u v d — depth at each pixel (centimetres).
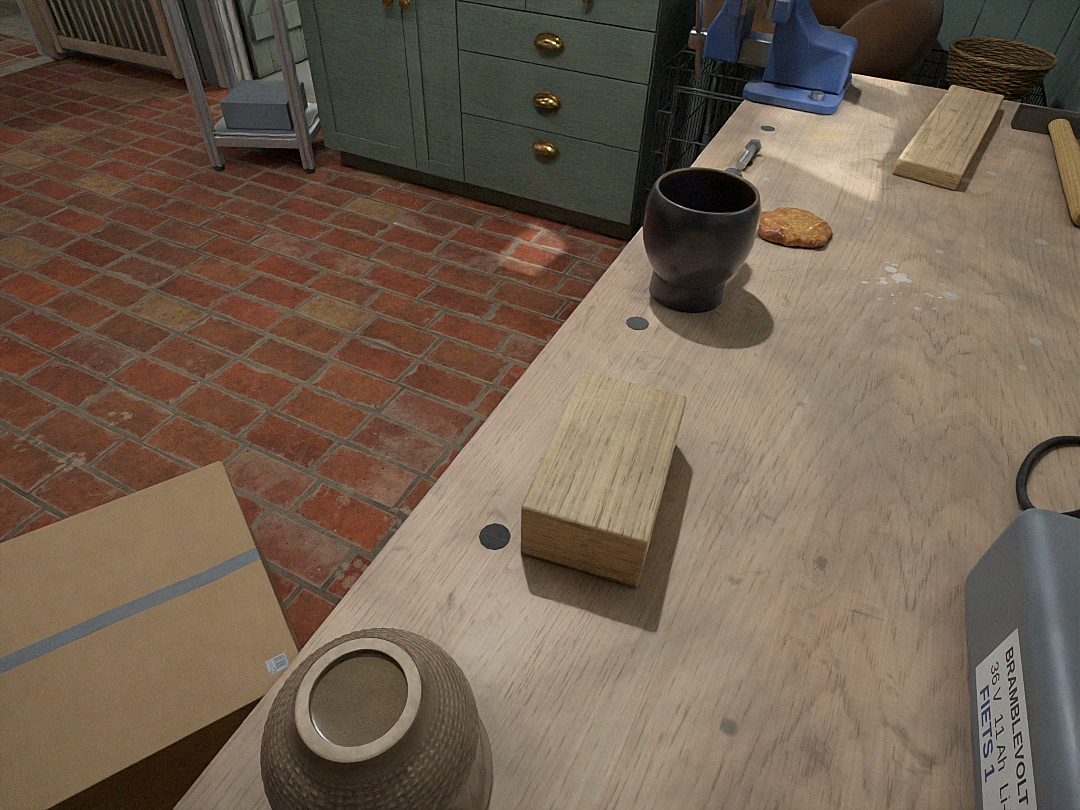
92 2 327.2
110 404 172.2
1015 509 42.5
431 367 186.0
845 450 45.9
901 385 50.9
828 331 55.6
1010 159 82.3
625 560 36.1
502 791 30.1
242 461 159.5
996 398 50.1
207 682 90.5
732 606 37.0
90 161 274.4
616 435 40.1
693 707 33.0
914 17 159.5
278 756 24.4
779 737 32.0
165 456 160.2
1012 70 159.3
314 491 153.7
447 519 40.8
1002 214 71.6
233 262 222.2
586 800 29.9
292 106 252.4
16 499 149.6
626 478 37.7
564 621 36.1
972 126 84.5
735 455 45.3
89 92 330.9
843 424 47.7
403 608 36.5
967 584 36.9
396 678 25.4
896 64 165.7
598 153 216.0
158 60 331.2
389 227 241.5
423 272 220.4
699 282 54.1
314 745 23.3
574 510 36.0
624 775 30.7
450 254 228.9
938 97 97.8
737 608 37.0
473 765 26.7
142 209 246.7
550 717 32.5
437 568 38.3
